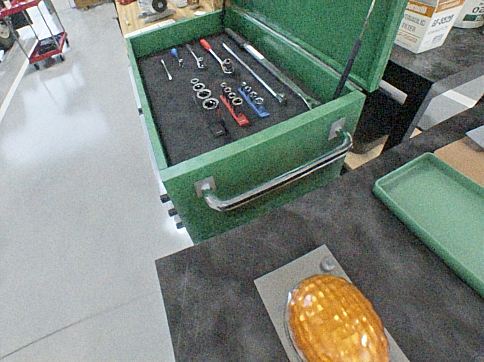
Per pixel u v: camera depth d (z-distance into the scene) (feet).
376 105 4.810
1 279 4.112
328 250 0.990
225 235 1.220
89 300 3.658
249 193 1.601
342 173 4.018
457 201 1.095
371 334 0.637
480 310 0.834
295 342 0.726
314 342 0.660
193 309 0.986
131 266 3.996
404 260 0.971
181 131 2.335
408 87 2.270
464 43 2.353
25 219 5.030
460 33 2.502
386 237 1.050
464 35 2.460
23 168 6.274
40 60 11.989
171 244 4.202
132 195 5.136
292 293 0.823
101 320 3.424
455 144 1.319
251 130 2.188
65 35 12.488
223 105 2.511
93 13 16.679
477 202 1.078
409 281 0.917
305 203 1.266
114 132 6.783
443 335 0.803
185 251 1.191
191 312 0.978
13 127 7.858
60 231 4.699
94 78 9.365
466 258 0.935
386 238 1.047
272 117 2.260
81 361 3.104
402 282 0.918
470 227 1.010
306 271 0.947
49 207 5.191
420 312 0.849
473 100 5.287
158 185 1.992
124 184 5.389
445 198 1.115
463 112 1.489
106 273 3.956
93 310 3.541
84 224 4.755
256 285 0.945
